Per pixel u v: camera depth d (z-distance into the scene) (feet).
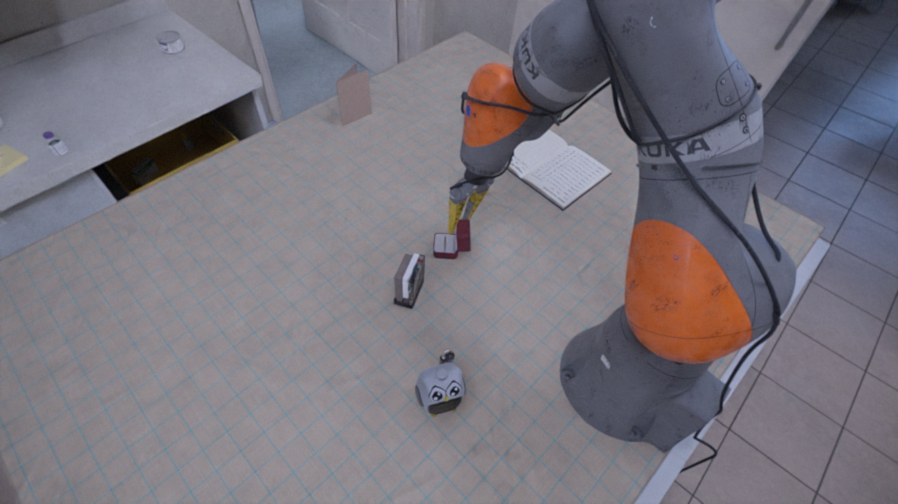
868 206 7.730
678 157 1.728
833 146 8.608
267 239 3.707
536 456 2.804
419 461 2.767
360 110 4.561
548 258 3.681
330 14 9.477
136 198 3.920
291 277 3.503
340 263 3.592
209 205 3.899
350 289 3.456
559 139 4.469
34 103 4.034
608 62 1.690
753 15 4.900
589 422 2.904
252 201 3.940
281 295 3.408
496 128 2.726
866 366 6.040
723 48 1.593
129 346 3.140
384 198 4.006
